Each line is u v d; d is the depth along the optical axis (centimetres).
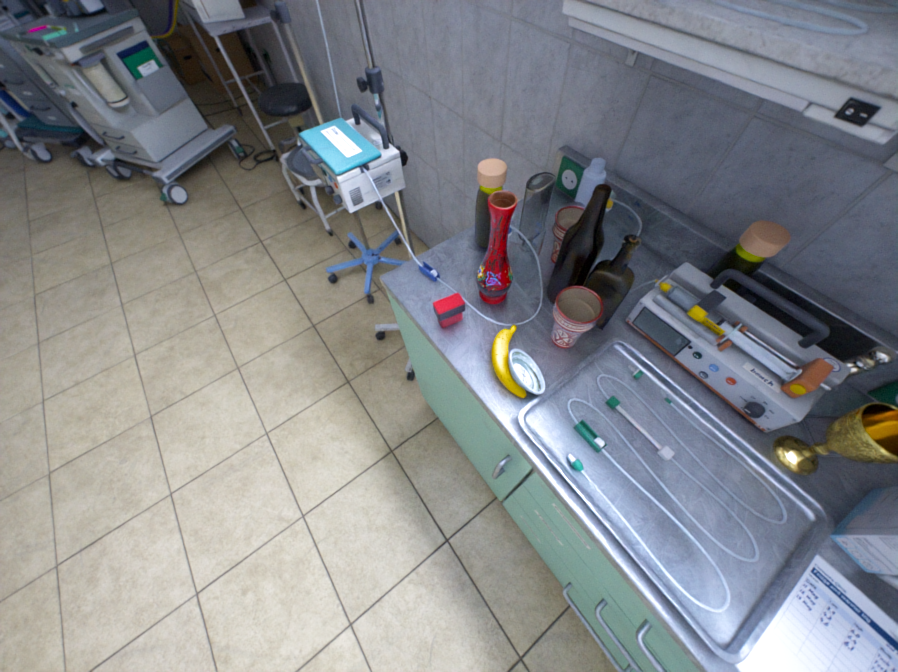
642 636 51.5
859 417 43.4
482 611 116.1
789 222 58.7
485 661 109.5
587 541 56.5
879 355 51.3
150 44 206.5
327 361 169.1
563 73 77.5
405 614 116.3
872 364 52.6
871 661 42.3
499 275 65.3
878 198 48.9
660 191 74.0
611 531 48.7
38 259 213.8
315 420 153.3
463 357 66.8
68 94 203.9
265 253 210.6
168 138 230.1
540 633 112.7
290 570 123.9
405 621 115.3
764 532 49.7
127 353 175.1
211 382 165.1
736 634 43.8
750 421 58.5
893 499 47.5
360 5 65.0
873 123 30.8
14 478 143.9
